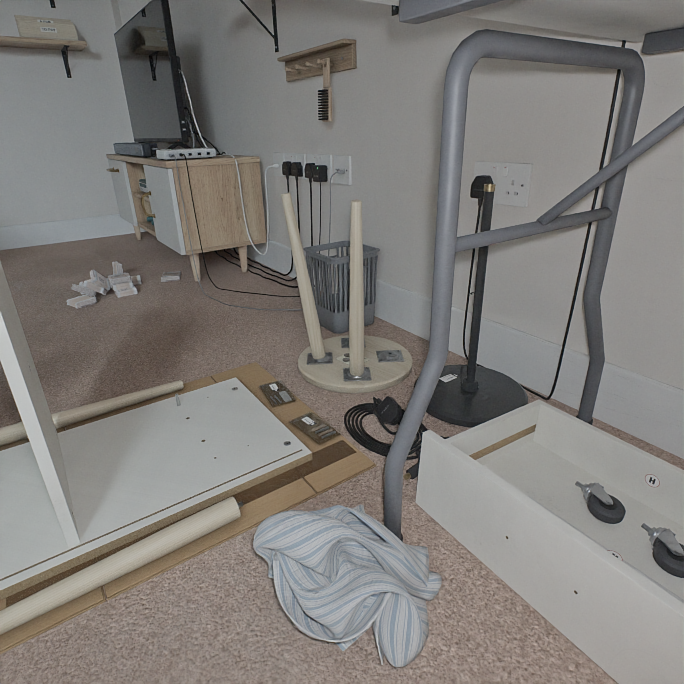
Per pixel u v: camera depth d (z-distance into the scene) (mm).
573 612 542
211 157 1831
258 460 842
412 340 1354
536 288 1030
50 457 618
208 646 560
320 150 1588
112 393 1118
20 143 2515
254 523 727
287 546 539
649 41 655
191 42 2269
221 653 552
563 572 543
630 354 896
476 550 662
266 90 1788
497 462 830
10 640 567
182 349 1337
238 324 1502
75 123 2625
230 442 893
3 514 736
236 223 1914
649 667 476
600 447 783
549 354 1027
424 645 552
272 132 1831
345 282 1348
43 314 1633
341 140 1478
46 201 2665
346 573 542
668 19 570
